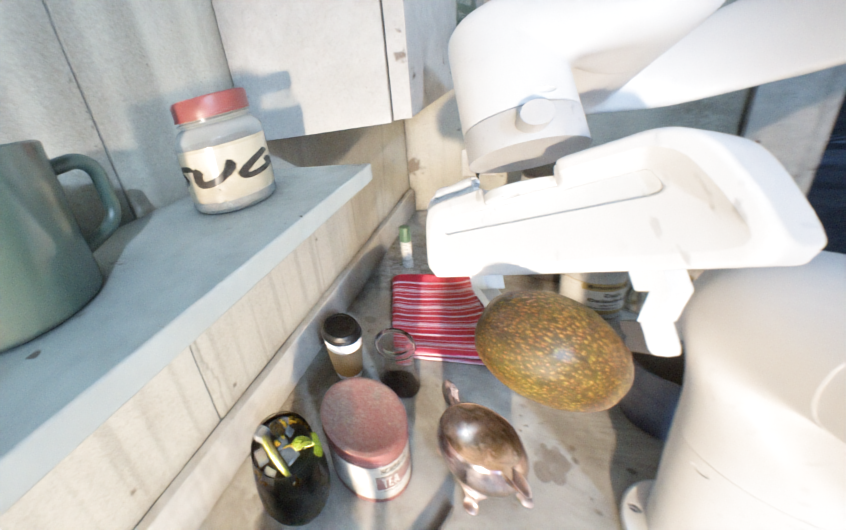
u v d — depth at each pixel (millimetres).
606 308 515
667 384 337
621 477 345
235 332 457
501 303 207
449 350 525
